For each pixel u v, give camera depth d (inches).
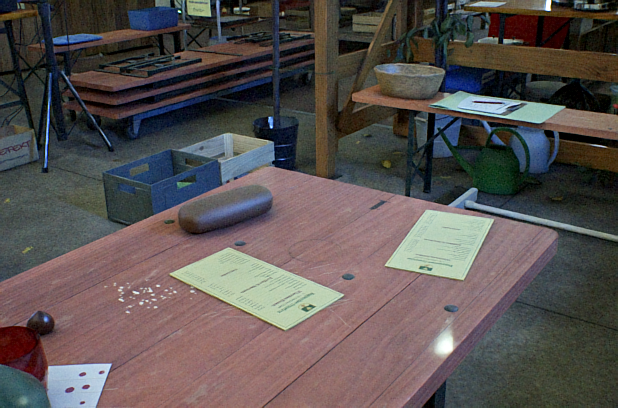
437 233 40.84
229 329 31.80
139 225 42.85
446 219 42.71
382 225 42.25
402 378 28.23
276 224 42.67
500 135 150.96
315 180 49.72
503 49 145.01
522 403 74.67
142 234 41.61
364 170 144.30
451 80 162.12
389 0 147.52
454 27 133.46
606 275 100.75
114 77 166.22
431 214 43.46
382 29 146.30
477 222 42.21
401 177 140.06
